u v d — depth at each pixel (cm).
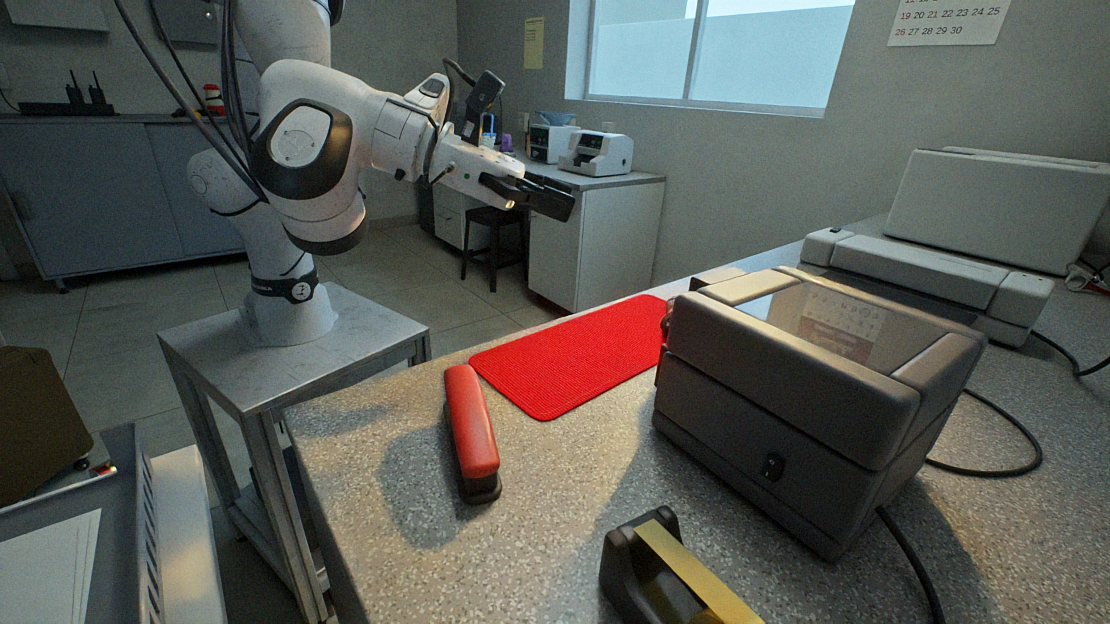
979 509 41.8
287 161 43.6
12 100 233.6
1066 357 70.2
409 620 30.6
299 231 51.4
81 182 231.5
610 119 263.5
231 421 161.7
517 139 336.9
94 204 237.6
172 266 287.3
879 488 33.9
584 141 233.8
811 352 33.7
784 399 35.4
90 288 252.4
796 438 35.3
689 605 30.4
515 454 45.3
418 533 36.7
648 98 259.7
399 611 31.1
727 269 50.4
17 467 119.8
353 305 110.1
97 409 163.1
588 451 46.2
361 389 53.4
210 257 304.9
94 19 232.0
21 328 210.1
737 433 39.9
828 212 185.6
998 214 111.7
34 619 33.6
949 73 147.1
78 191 232.0
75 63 243.0
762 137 199.0
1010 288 69.8
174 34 257.2
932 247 125.3
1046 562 37.0
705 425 42.7
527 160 265.9
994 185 111.0
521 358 60.9
